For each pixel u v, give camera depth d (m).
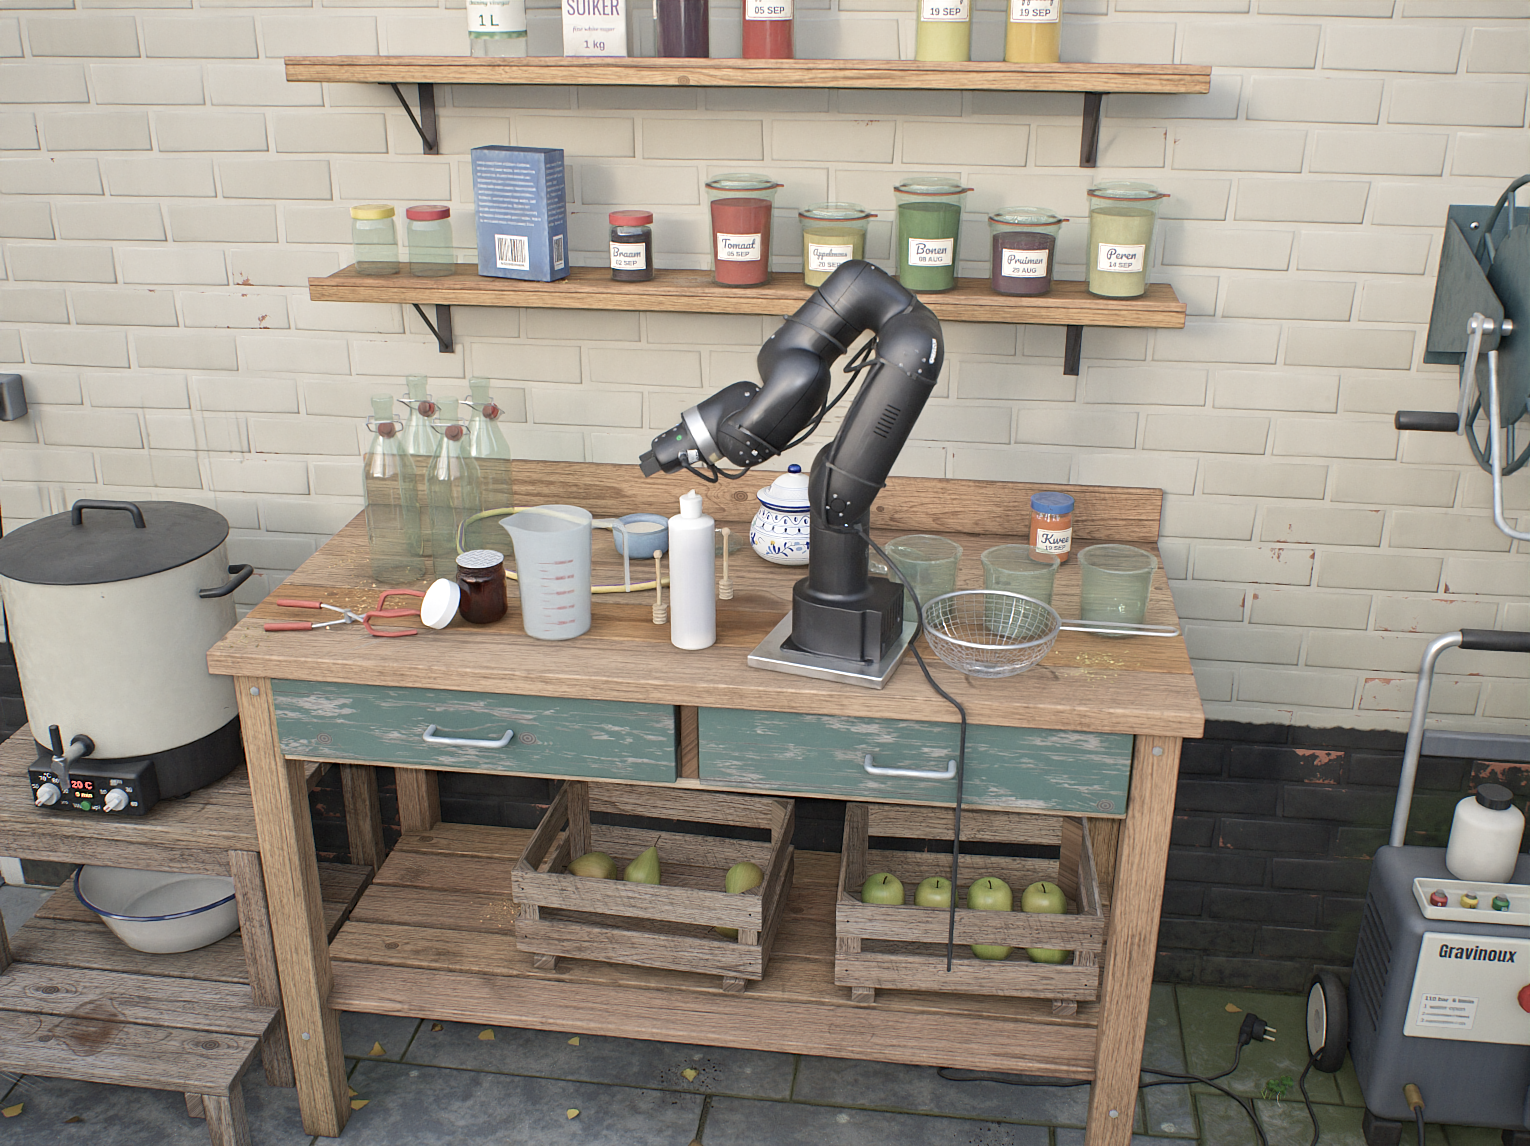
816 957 2.479
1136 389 2.403
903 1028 2.313
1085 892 2.489
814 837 2.805
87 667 2.321
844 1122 2.493
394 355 2.551
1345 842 2.660
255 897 2.409
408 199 2.446
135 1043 2.409
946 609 2.087
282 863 2.251
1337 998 2.529
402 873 2.695
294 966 2.324
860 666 2.018
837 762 2.035
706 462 1.971
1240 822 2.674
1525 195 2.212
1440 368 2.325
